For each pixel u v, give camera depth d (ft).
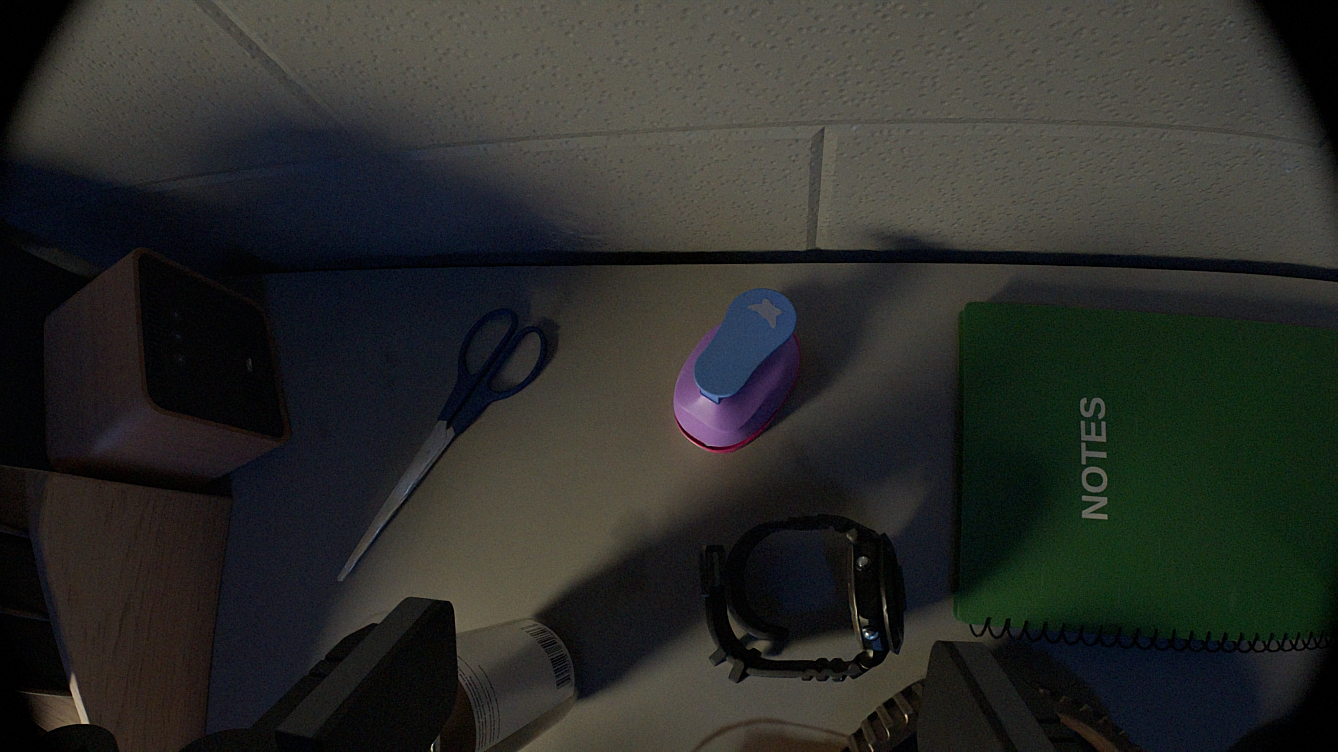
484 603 1.031
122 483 0.946
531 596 1.019
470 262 1.267
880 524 0.941
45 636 0.880
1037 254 1.027
